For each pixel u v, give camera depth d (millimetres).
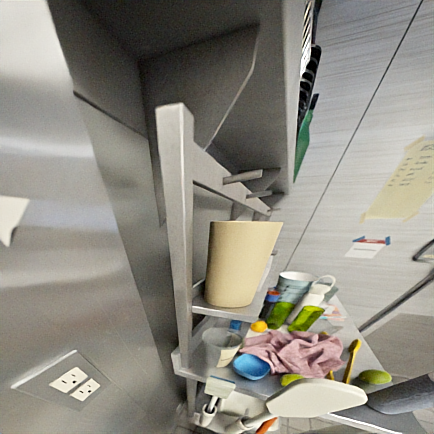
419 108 585
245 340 590
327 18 526
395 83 567
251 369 487
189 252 214
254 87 190
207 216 425
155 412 565
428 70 535
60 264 142
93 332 201
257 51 150
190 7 121
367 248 922
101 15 126
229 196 276
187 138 136
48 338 157
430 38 501
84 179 134
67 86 106
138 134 192
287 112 233
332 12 517
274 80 180
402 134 633
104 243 170
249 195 353
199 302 319
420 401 313
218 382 351
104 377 245
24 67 90
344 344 606
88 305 181
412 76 550
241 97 205
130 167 199
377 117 623
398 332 1193
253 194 350
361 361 531
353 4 500
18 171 102
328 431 528
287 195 866
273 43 144
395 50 529
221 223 203
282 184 632
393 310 1093
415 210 763
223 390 365
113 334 233
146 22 130
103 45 136
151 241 279
